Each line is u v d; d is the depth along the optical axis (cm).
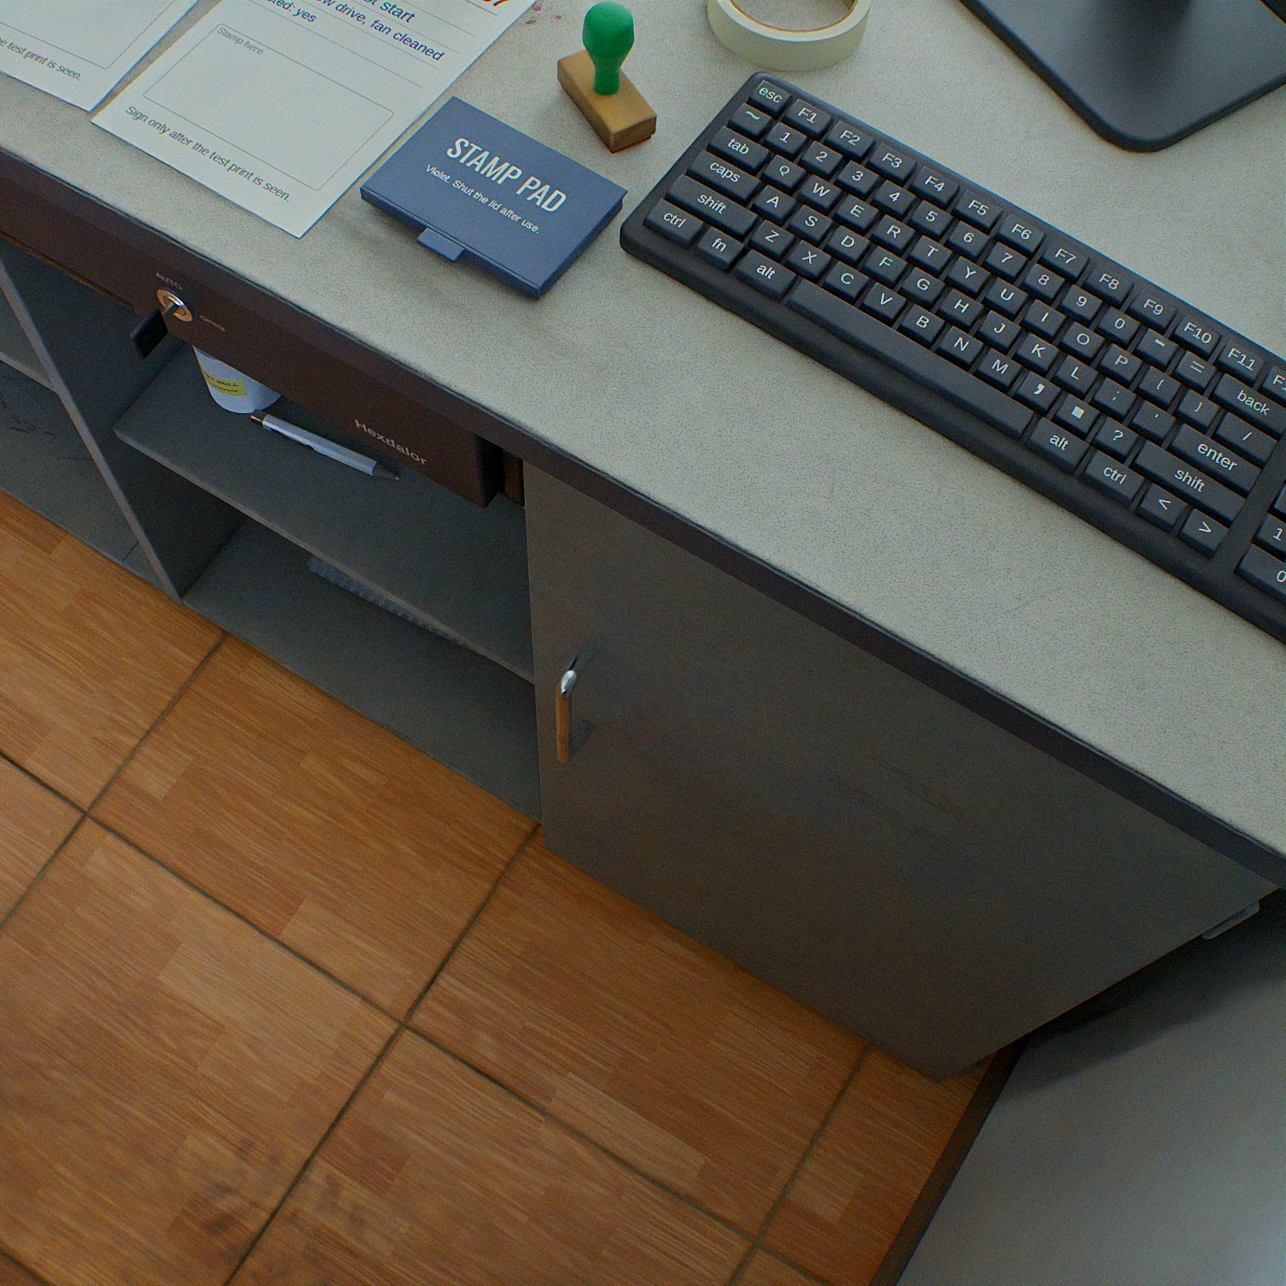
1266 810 67.3
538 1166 145.7
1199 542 70.3
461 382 74.5
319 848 157.3
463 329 75.7
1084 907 86.4
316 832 157.9
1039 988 102.1
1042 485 72.3
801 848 105.2
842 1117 148.3
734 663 85.3
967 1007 114.7
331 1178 144.5
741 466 73.2
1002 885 90.5
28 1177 143.2
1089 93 81.9
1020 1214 107.4
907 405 73.8
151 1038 149.0
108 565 169.0
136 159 79.5
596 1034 150.8
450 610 122.5
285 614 156.5
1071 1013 131.4
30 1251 140.5
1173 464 71.7
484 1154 145.9
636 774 111.9
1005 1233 108.2
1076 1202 95.6
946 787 83.3
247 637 155.3
